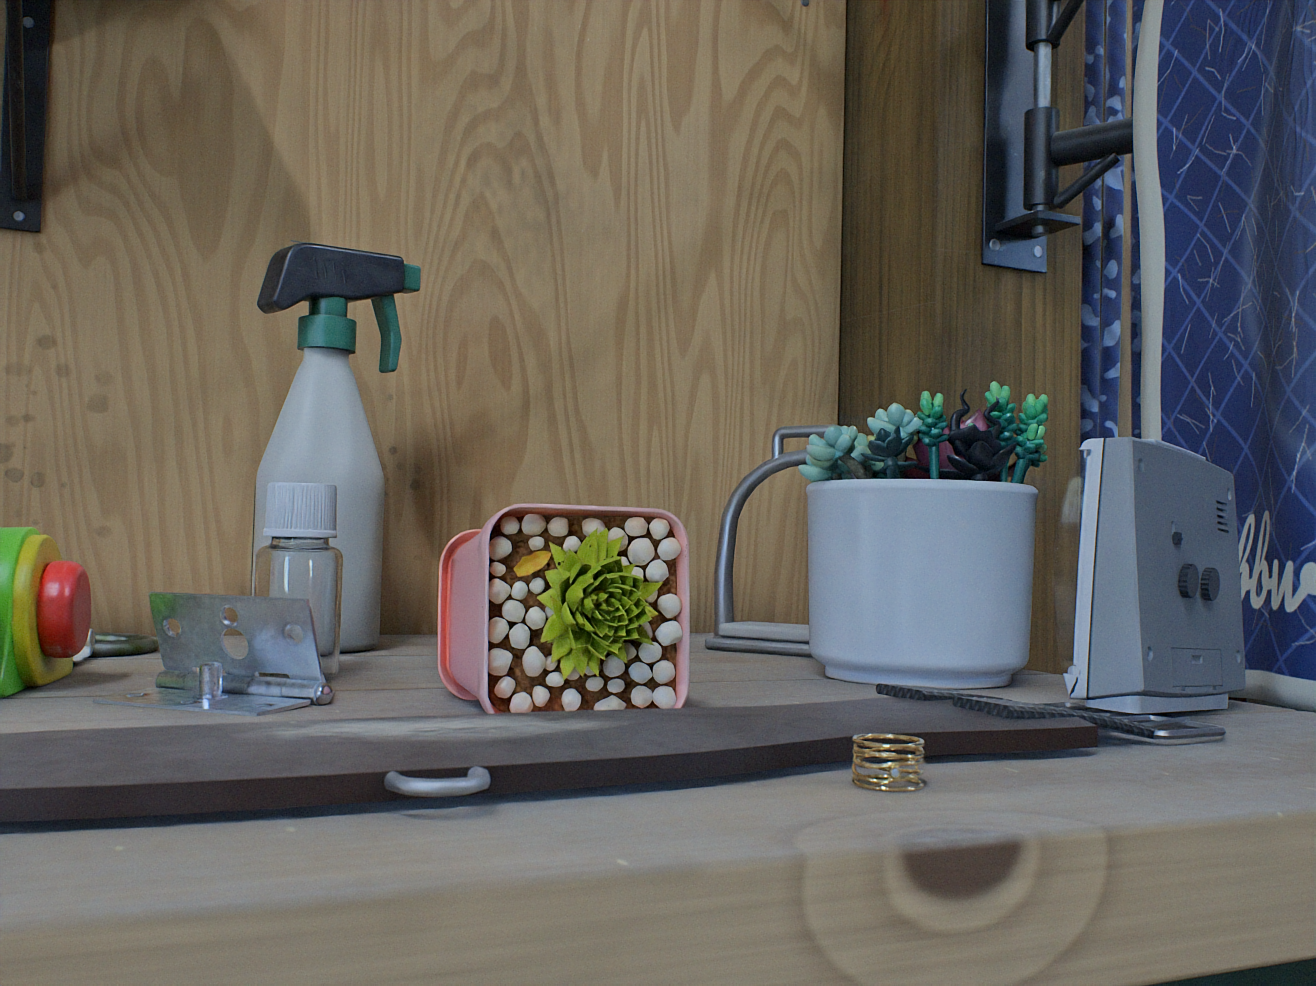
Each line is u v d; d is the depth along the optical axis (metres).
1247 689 0.647
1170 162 0.741
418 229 0.861
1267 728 0.480
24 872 0.233
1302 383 0.598
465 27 0.879
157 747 0.298
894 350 0.935
